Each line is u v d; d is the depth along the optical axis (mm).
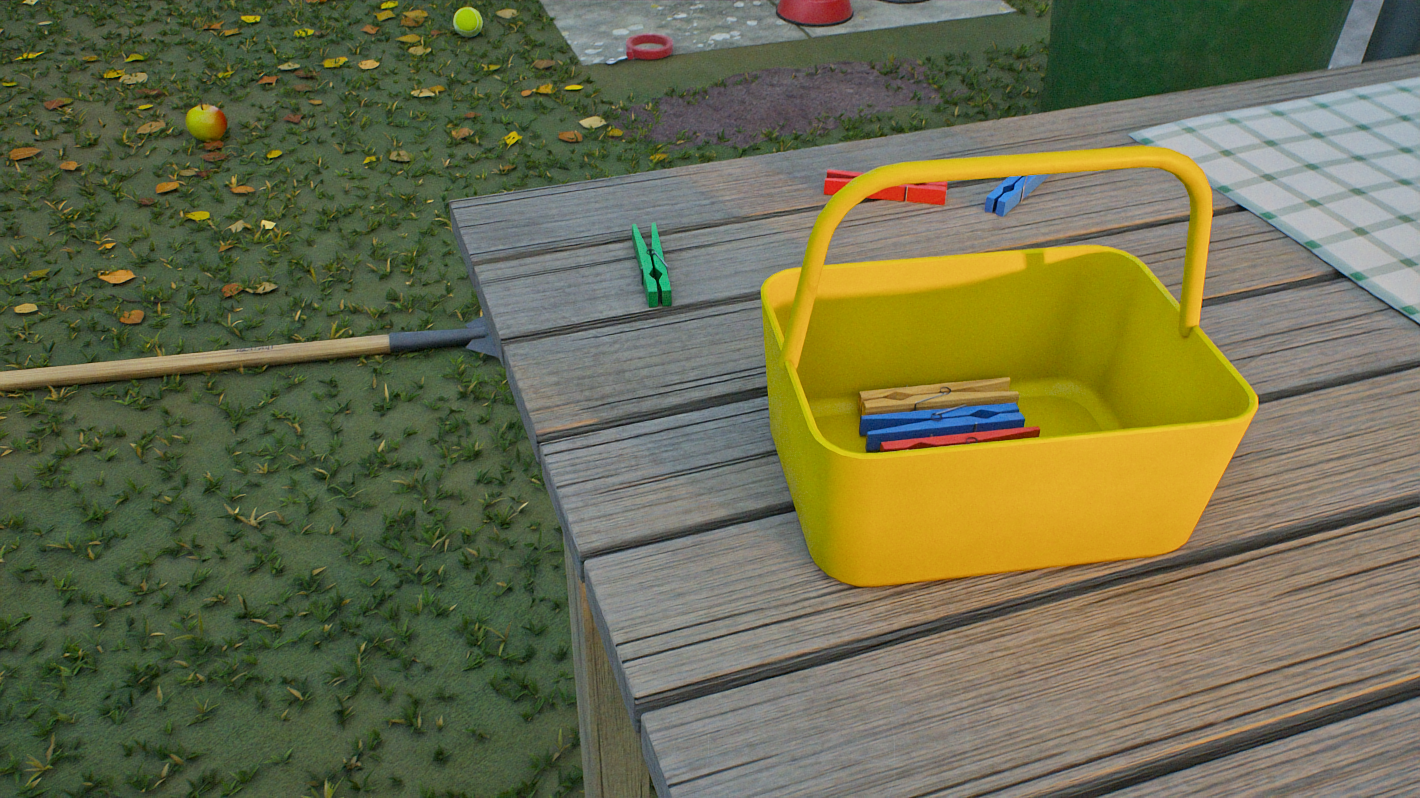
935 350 561
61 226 2133
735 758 416
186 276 2017
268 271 2019
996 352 567
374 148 2404
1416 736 429
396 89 2631
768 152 2405
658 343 614
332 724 1307
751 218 723
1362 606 477
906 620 467
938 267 538
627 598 474
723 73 2727
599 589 478
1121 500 464
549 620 1427
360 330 1900
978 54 2831
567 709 1325
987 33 2937
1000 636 461
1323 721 447
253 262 2056
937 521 455
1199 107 849
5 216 2165
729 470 537
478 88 2642
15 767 1263
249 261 2058
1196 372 494
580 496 522
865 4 3079
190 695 1336
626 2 3072
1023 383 578
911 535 458
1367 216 724
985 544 469
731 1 3088
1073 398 575
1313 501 525
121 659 1375
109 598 1448
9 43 2789
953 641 459
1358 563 495
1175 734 427
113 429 1698
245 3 3024
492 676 1360
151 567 1489
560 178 2315
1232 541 507
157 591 1457
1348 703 445
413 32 2894
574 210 722
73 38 2812
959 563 474
